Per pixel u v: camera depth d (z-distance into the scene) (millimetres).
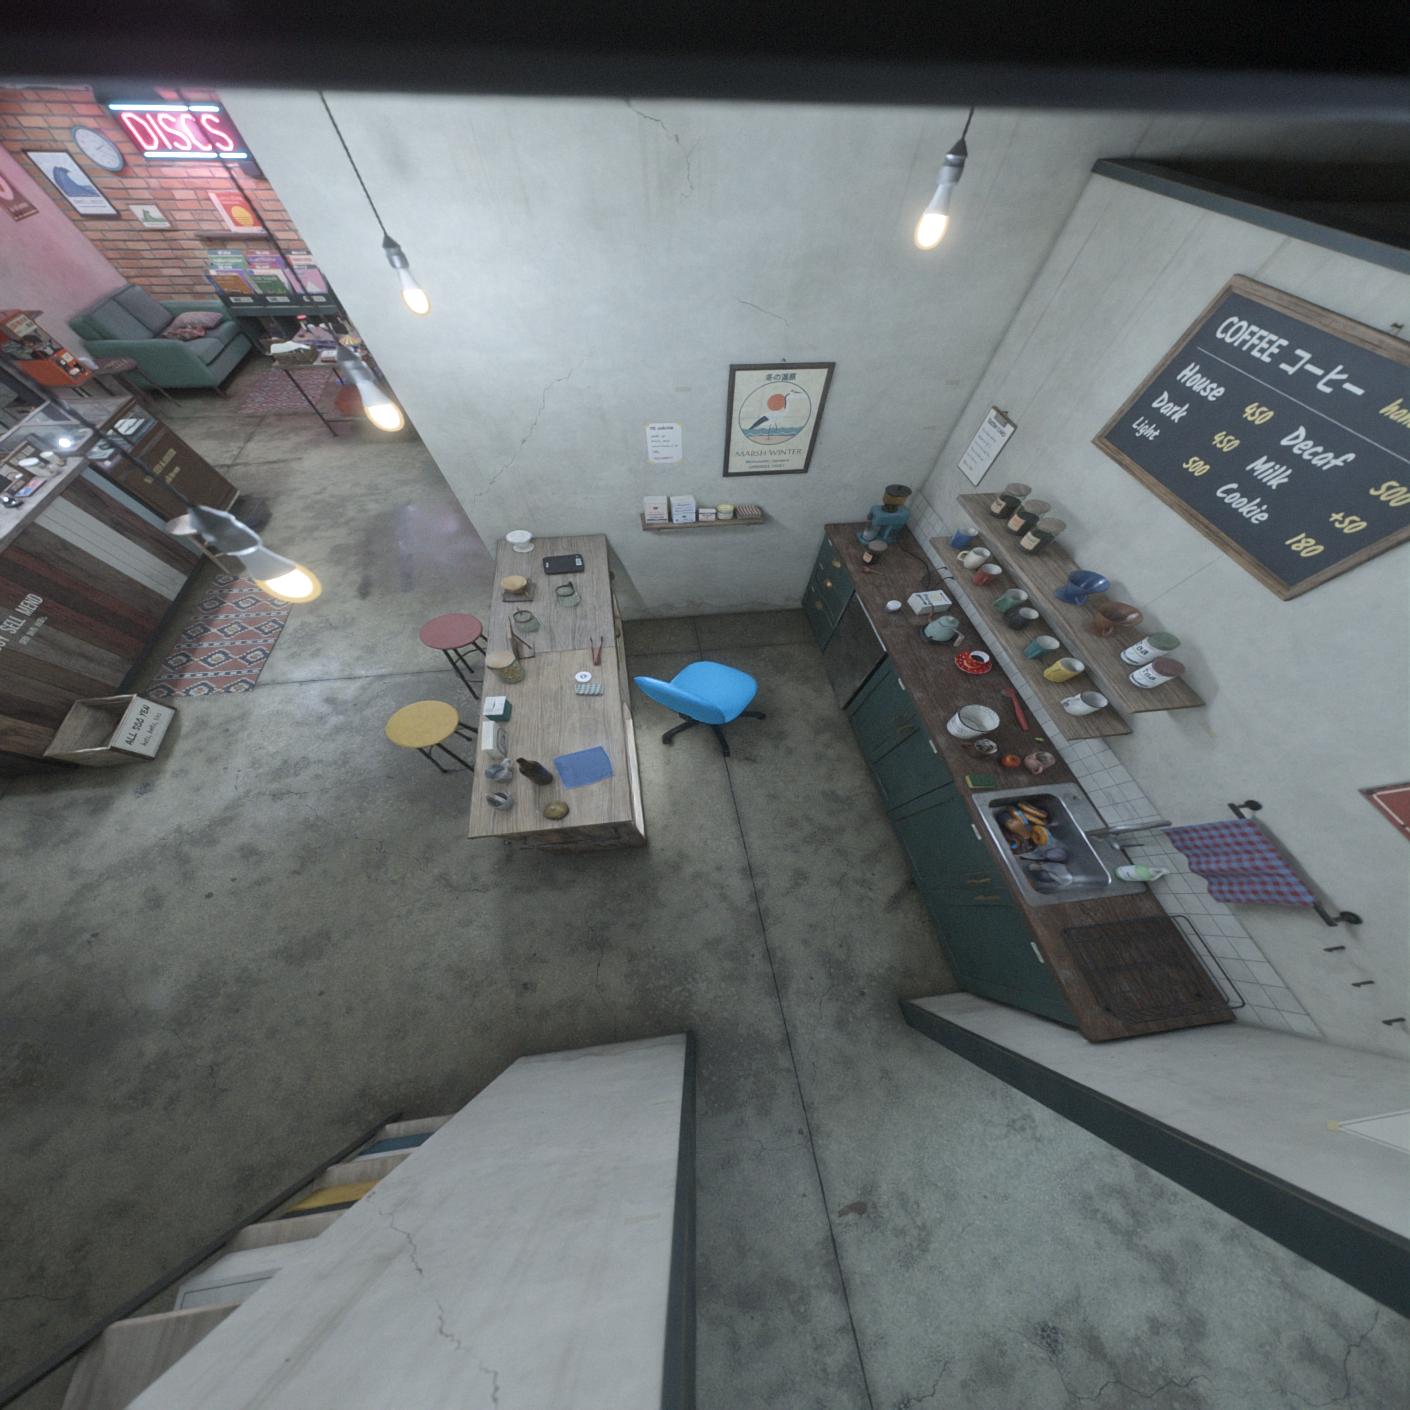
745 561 2974
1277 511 1156
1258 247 1123
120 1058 1973
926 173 1418
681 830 2572
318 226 1375
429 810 2602
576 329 1691
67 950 2187
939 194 963
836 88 150
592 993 2140
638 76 144
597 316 1662
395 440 4739
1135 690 1400
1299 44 190
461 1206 974
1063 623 1551
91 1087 1919
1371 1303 1672
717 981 2178
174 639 3238
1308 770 1181
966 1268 1697
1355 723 1088
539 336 1698
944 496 2394
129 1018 2049
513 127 1245
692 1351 662
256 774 2697
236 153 4357
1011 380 1880
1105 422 1542
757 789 2716
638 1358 598
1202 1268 1710
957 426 2223
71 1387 901
